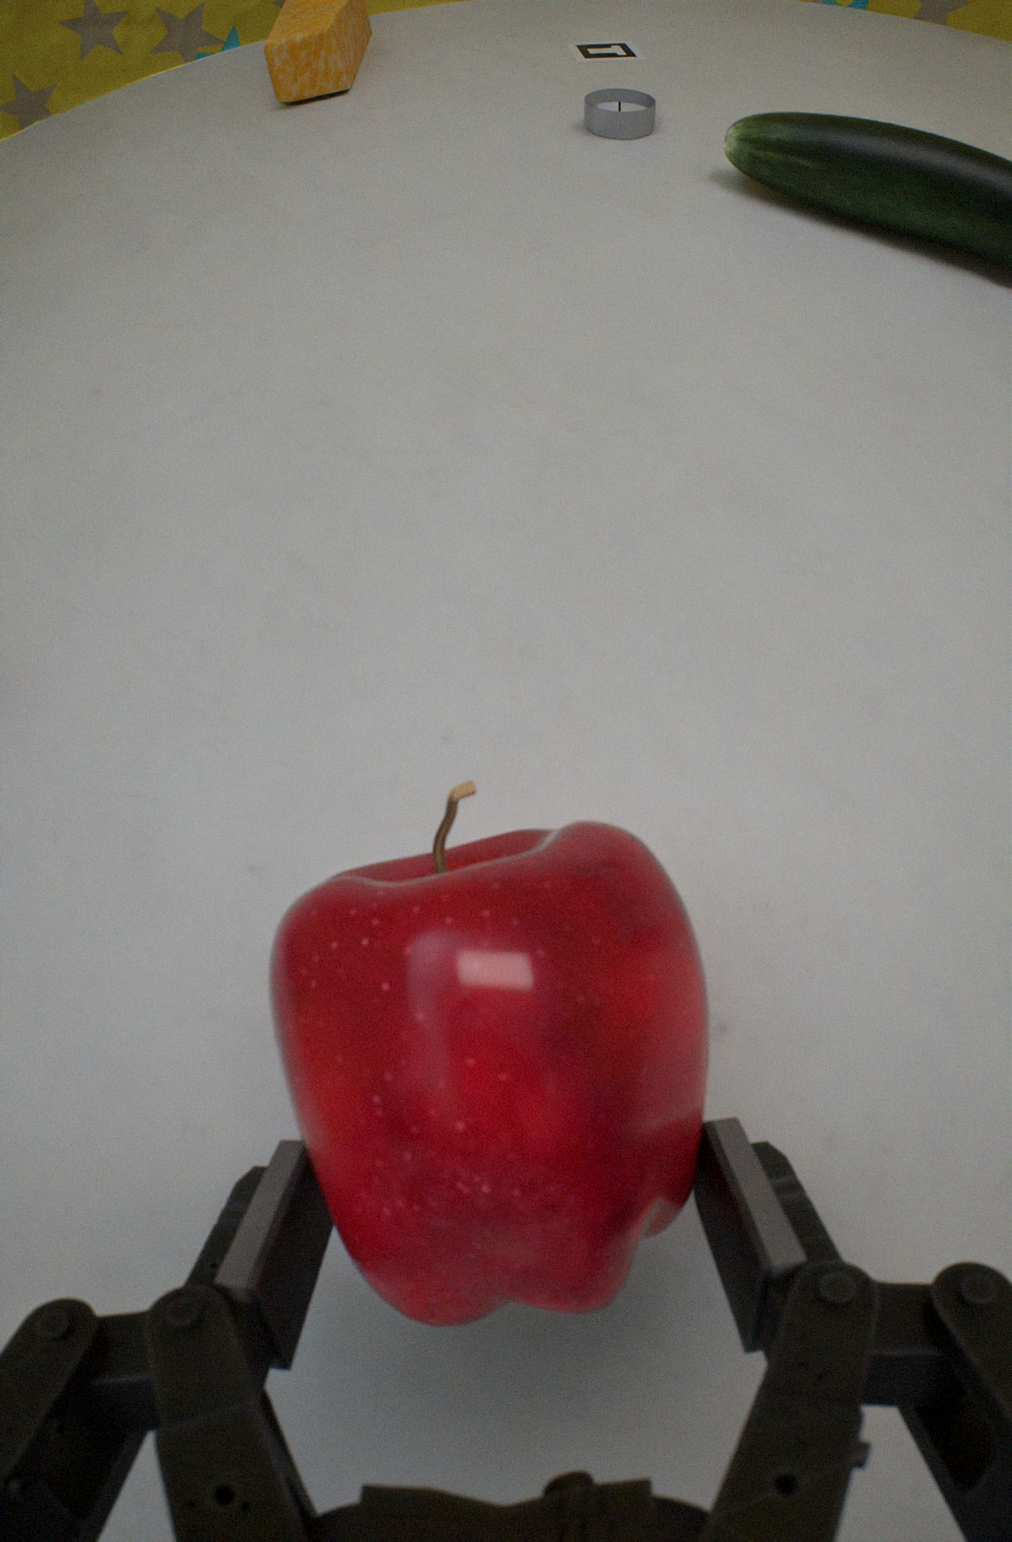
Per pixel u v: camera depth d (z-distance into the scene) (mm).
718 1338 124
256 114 302
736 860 156
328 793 169
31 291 264
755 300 209
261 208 257
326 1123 84
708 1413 118
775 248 219
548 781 165
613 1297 86
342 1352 130
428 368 209
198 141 298
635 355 203
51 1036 157
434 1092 77
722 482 186
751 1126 139
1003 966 142
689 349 203
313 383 212
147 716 180
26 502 212
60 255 272
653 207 231
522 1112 76
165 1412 52
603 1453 117
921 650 166
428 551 187
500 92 280
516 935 81
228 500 200
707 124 255
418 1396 125
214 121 307
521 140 257
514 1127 76
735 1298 83
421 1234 80
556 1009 79
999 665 163
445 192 245
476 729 171
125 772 176
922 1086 136
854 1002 144
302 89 286
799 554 177
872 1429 111
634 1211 85
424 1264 81
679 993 93
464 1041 77
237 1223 91
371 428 202
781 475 185
